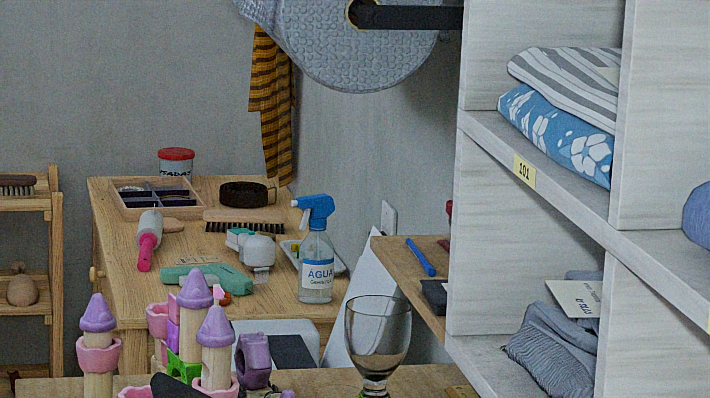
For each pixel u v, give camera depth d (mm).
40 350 3915
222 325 1931
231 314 2888
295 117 3665
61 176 3820
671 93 890
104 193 3632
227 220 3364
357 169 3045
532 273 1241
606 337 922
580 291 1144
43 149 3795
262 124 3650
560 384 1078
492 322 1244
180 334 2014
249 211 3398
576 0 1193
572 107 1014
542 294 1247
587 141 1009
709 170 906
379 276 2580
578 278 1190
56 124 3787
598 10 1198
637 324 921
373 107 2910
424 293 1991
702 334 931
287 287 3045
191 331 2003
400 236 2238
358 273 2686
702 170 905
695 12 881
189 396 1308
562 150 1034
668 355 930
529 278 1241
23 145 3784
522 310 1247
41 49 3737
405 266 2107
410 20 2250
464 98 1195
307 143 3529
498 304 1241
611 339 920
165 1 3766
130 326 2853
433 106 2512
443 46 2451
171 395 1284
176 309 2027
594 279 1188
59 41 3741
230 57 3829
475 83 1194
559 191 995
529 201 1225
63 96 3774
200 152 3872
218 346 1927
